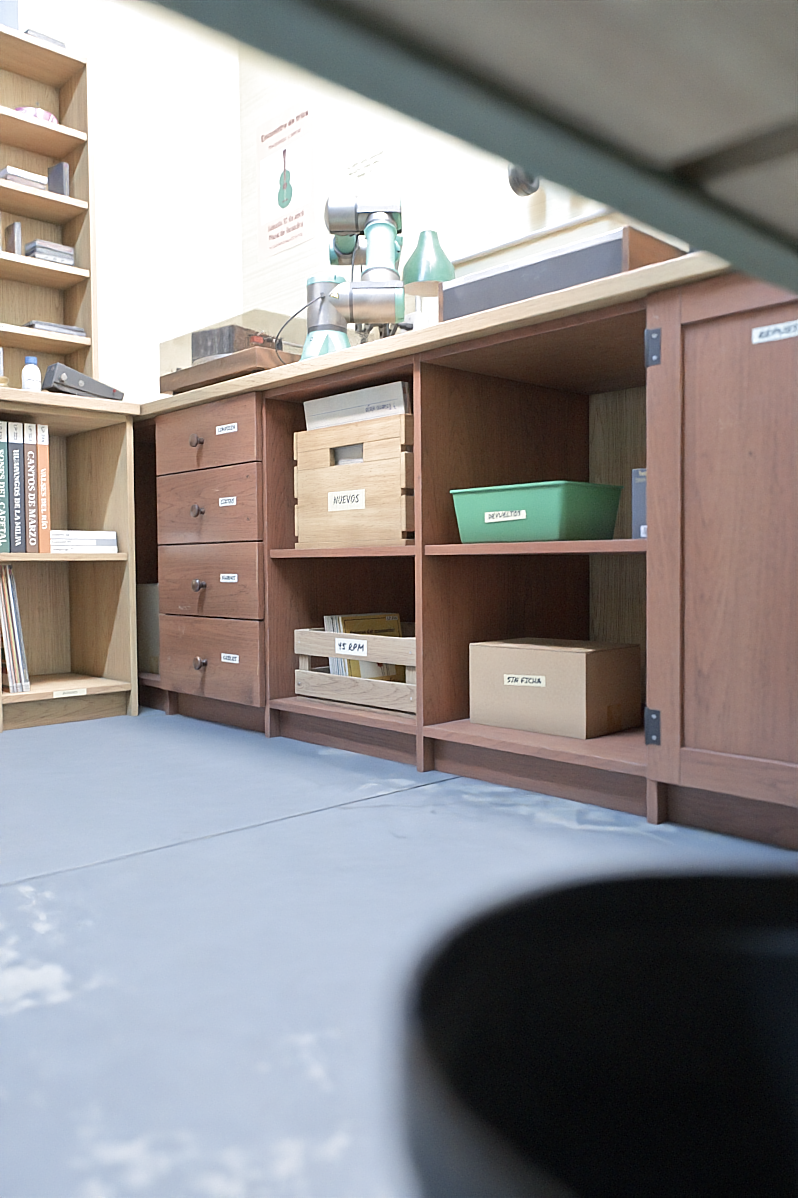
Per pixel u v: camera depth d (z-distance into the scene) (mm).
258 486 2102
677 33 369
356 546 1931
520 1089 323
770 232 584
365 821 1430
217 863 1235
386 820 1435
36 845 1322
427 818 1444
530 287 1548
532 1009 329
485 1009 312
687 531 1331
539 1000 332
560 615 2040
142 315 2860
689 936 358
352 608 2285
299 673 2104
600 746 1552
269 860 1246
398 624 2240
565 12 355
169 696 2459
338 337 2046
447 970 299
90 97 2535
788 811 1278
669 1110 350
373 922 1027
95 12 2739
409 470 1828
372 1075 720
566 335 1541
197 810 1503
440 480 1775
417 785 1659
